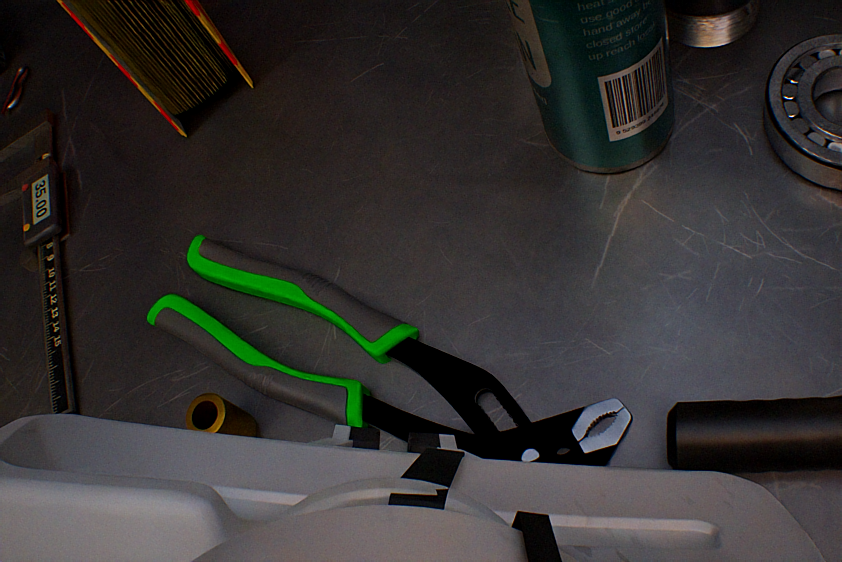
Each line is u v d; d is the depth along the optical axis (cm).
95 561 13.4
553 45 30.1
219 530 13.5
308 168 43.6
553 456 31.8
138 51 42.6
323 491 14.6
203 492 13.8
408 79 44.1
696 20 37.0
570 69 31.0
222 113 47.9
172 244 44.5
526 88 41.2
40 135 52.6
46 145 51.8
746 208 34.4
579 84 31.7
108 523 13.3
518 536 10.1
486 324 36.1
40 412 42.5
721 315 32.7
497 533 10.0
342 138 43.7
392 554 8.8
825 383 30.0
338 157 43.2
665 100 34.4
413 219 39.9
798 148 32.6
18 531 13.3
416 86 43.7
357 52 46.4
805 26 37.4
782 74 34.3
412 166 41.3
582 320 34.7
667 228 35.2
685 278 34.0
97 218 47.6
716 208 34.9
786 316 31.7
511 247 37.4
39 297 46.5
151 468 17.2
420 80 43.8
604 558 14.8
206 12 53.1
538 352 34.8
